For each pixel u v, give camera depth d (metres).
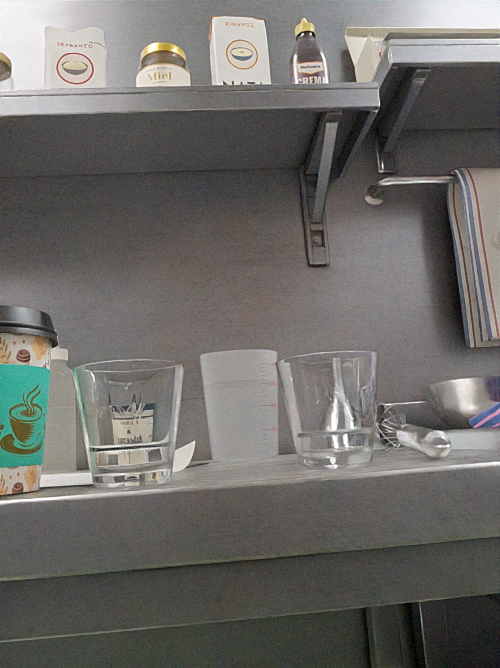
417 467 0.391
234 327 0.984
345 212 1.039
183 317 0.981
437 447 0.455
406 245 1.036
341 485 0.381
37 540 0.361
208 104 0.795
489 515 0.385
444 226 1.049
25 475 0.409
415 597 0.386
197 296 0.989
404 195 1.054
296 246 1.020
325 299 1.005
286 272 1.009
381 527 0.378
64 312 0.967
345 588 0.384
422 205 1.053
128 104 0.786
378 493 0.382
